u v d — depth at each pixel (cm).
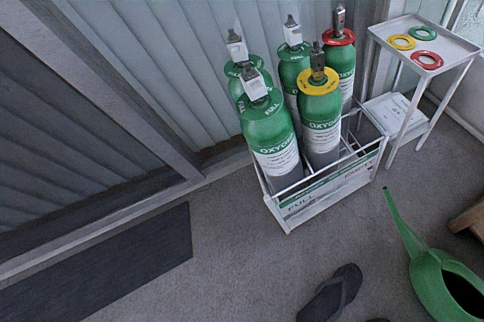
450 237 82.2
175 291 72.4
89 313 68.9
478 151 107.5
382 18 85.4
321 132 52.6
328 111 47.7
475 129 112.0
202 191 95.4
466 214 72.9
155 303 70.5
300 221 83.5
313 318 66.7
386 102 99.9
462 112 117.2
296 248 80.4
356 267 75.2
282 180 58.1
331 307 68.3
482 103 105.1
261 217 87.9
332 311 67.7
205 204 91.6
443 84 121.7
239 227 85.4
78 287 73.0
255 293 71.8
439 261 62.0
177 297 71.4
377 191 94.5
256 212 89.2
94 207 77.9
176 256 78.9
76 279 74.3
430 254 66.1
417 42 70.4
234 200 92.6
